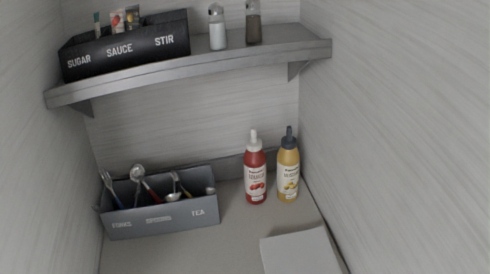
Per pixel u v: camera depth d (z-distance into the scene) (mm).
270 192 885
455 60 282
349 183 623
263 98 859
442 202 332
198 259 706
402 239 434
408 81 386
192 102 814
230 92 828
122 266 679
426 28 325
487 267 236
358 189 584
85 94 529
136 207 723
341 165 654
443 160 327
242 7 731
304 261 639
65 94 516
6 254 292
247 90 837
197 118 839
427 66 338
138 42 560
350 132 594
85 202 681
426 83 346
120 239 746
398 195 442
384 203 488
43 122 500
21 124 407
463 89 276
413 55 364
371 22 455
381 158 487
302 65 713
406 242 422
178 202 732
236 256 711
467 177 281
